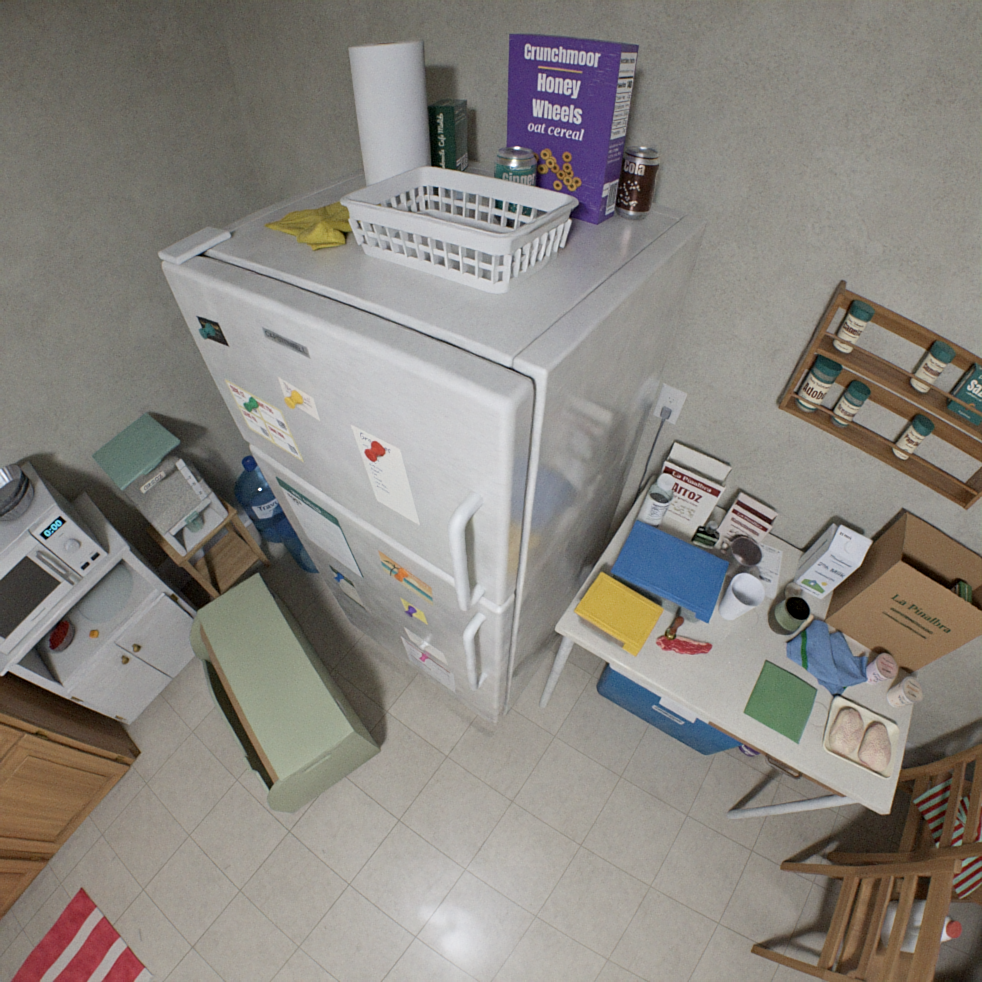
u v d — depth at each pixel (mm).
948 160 537
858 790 900
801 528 1272
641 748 1792
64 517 1148
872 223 689
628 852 1558
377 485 791
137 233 1268
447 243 570
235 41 1093
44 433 1302
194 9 965
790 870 1424
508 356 520
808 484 1165
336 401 671
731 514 1241
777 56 585
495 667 1152
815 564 1128
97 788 1421
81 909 1262
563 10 702
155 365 1573
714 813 1630
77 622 1499
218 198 1441
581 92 601
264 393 812
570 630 1152
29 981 1036
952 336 719
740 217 834
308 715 1355
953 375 762
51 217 1011
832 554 1075
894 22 443
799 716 1012
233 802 1610
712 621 1166
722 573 1157
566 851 1565
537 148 710
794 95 618
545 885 1493
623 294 610
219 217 1486
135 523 1795
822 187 702
